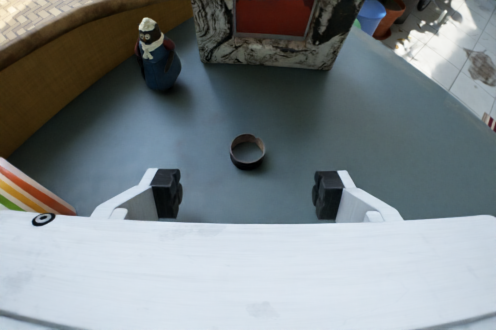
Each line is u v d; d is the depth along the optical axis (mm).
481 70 1566
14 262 60
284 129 173
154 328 50
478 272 61
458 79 1483
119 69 190
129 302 55
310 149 168
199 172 156
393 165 167
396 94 196
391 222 82
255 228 79
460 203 157
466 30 1799
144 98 178
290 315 55
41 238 69
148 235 74
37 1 231
